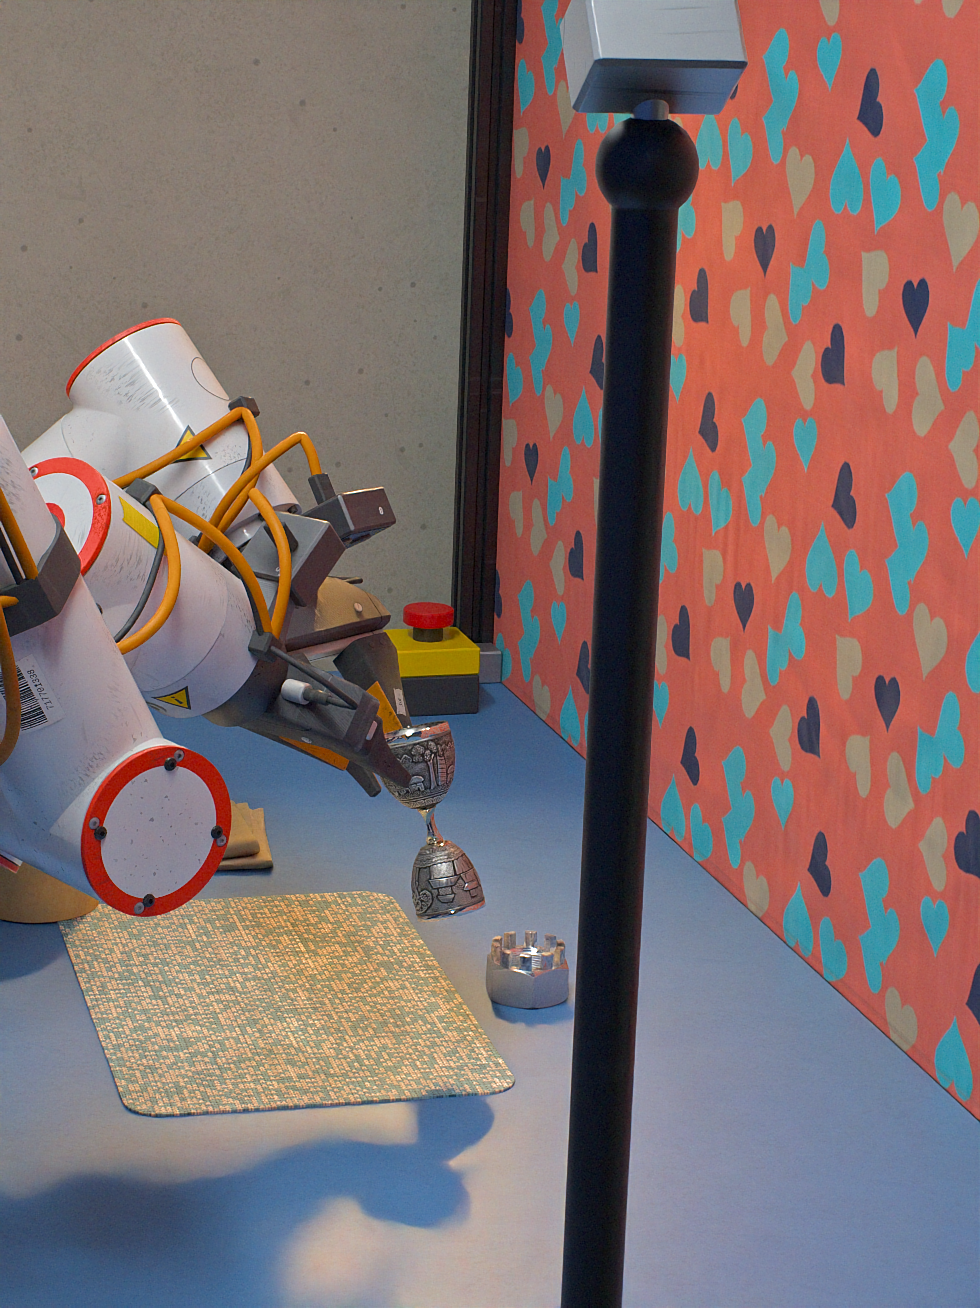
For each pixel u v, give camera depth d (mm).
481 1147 1665
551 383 2405
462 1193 1609
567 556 2385
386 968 1913
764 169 1971
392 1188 1612
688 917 2028
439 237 2570
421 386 2598
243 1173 1623
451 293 2586
